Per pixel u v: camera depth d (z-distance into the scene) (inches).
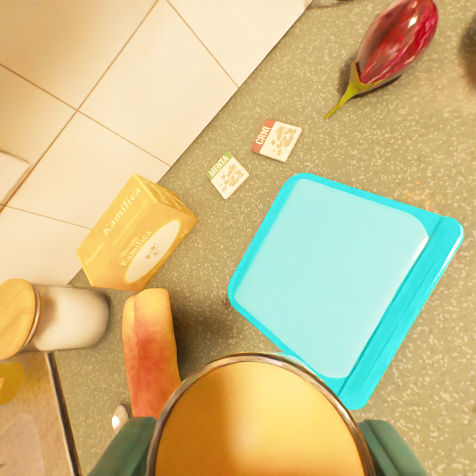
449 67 12.37
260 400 2.95
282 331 12.93
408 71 13.15
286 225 13.99
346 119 14.03
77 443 17.47
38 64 12.33
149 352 14.02
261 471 2.82
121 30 12.96
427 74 12.73
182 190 18.18
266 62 17.25
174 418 3.06
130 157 17.14
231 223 15.84
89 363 18.54
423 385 10.38
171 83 15.52
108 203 18.50
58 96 13.41
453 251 10.56
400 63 11.98
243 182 16.08
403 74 13.22
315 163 14.27
